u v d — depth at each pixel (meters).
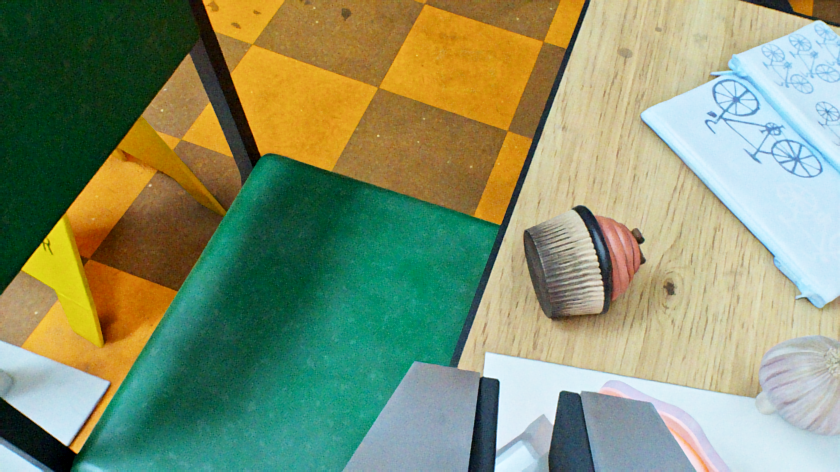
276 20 1.642
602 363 0.415
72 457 0.654
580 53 0.559
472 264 0.779
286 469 0.644
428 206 0.818
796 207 0.477
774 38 0.587
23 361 1.148
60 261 1.067
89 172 0.577
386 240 0.786
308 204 0.803
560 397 0.064
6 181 0.503
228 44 1.586
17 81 0.493
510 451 0.202
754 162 0.499
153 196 1.351
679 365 0.419
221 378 0.685
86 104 0.558
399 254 0.778
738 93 0.537
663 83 0.548
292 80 1.546
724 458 0.391
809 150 0.517
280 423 0.666
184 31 0.655
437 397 0.060
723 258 0.464
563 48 1.680
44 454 0.618
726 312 0.442
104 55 0.565
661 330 0.431
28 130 0.511
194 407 0.668
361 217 0.800
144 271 1.264
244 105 1.495
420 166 1.450
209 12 1.635
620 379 0.409
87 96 0.557
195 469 0.638
